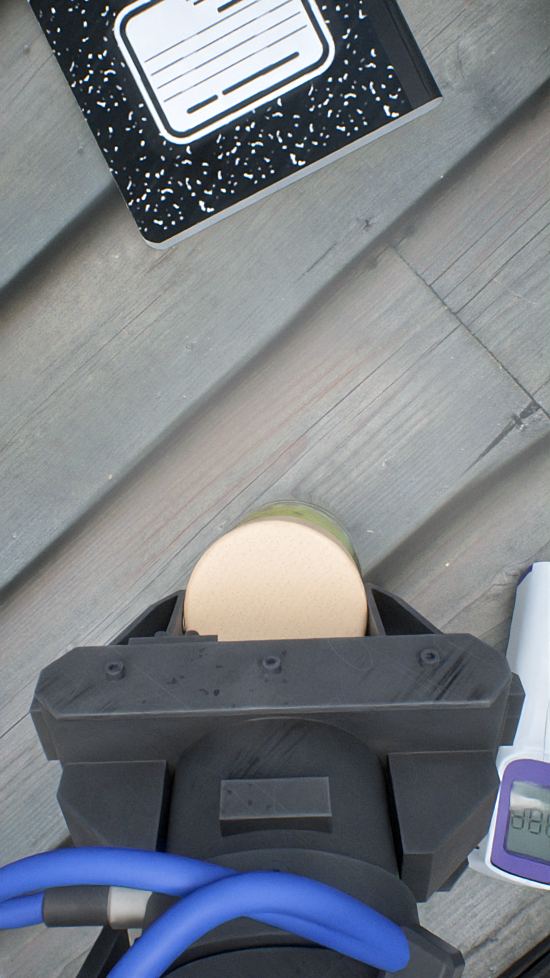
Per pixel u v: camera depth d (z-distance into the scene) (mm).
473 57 415
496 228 416
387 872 154
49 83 433
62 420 436
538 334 415
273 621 231
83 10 418
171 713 162
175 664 173
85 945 441
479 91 415
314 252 423
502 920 422
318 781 158
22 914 163
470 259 417
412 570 423
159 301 430
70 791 182
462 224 417
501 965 423
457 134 416
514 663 372
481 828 186
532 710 356
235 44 412
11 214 436
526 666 361
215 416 429
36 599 439
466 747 186
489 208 416
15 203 436
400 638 177
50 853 142
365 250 421
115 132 418
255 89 412
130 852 135
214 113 414
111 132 418
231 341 428
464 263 417
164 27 415
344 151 415
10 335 437
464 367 418
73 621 438
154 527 433
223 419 429
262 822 153
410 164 418
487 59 414
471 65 415
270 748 171
